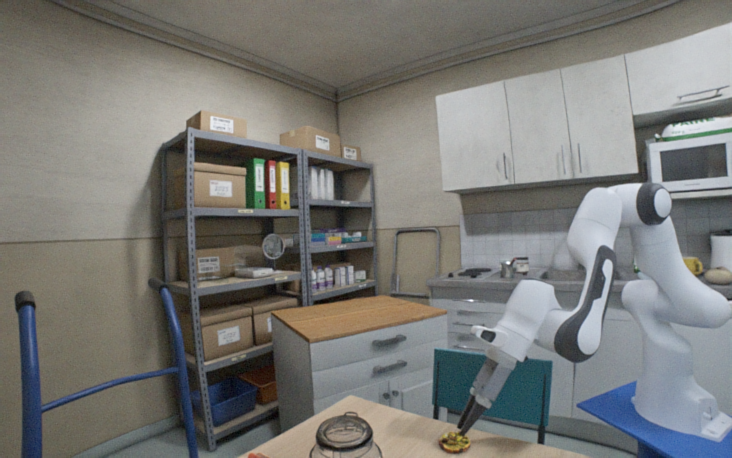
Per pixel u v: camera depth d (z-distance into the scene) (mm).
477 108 2147
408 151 2844
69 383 1480
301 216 2335
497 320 1838
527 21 2071
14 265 1345
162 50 1940
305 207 2369
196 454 781
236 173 1981
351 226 3232
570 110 1785
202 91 2184
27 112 1397
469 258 2522
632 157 1589
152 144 1910
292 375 1597
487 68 2396
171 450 1654
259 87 2579
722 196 1408
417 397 1620
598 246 656
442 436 681
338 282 2721
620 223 756
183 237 2065
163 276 1944
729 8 1549
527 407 885
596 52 1916
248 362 2395
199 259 1987
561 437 1619
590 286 619
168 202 1992
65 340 1483
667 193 666
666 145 1444
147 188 1885
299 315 1774
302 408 1494
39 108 1433
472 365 1001
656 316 795
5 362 1309
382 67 2850
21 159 1377
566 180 1875
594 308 601
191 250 1694
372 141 3070
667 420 752
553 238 2141
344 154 2852
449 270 2632
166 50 1962
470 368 1003
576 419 1596
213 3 1799
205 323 1764
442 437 677
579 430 1583
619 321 1440
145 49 1851
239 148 2107
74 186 1555
